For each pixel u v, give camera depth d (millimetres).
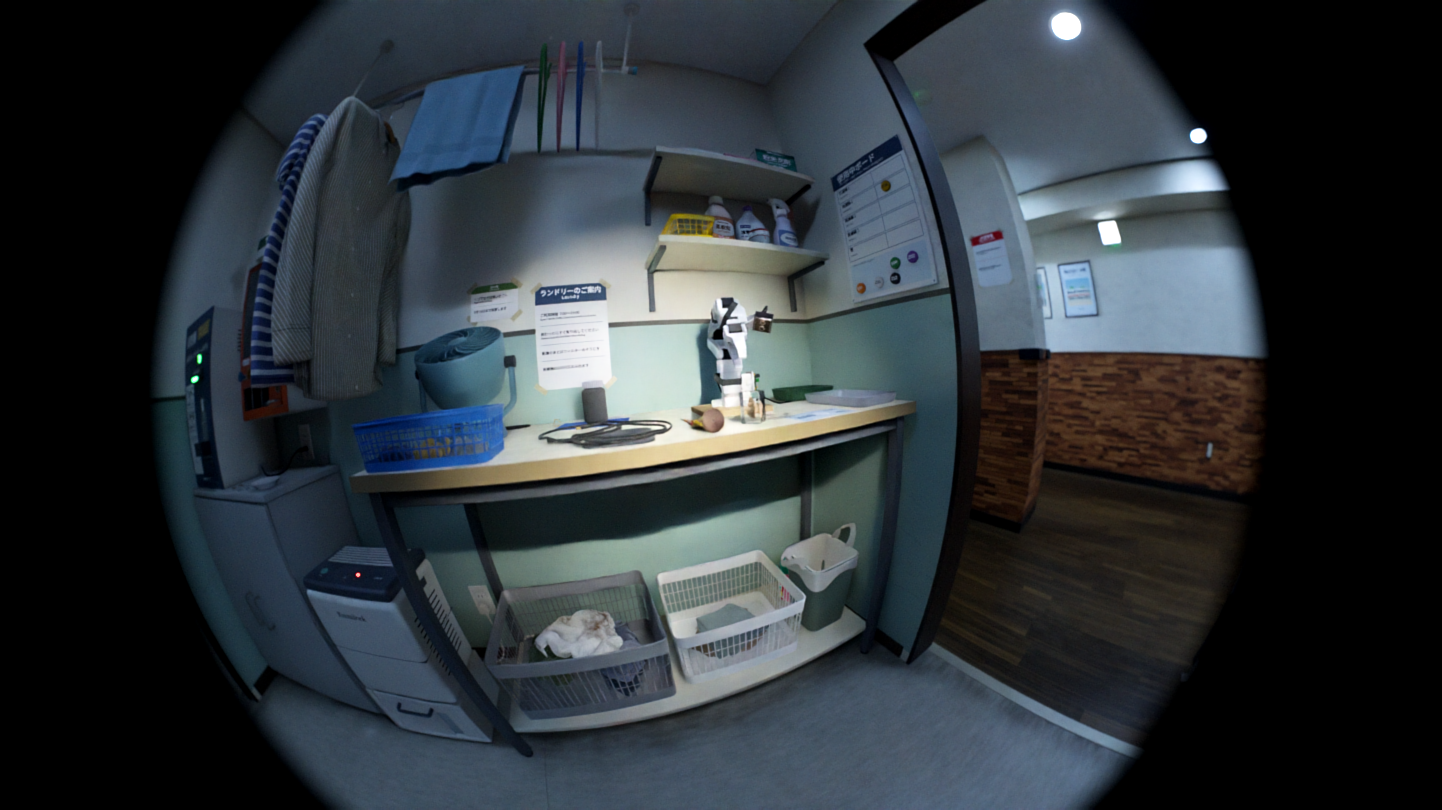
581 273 825
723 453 531
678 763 451
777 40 700
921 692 532
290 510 282
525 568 803
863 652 763
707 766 441
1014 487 1153
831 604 793
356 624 278
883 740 420
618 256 859
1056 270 1399
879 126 597
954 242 559
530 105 683
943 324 603
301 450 435
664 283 914
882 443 830
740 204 984
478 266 712
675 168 751
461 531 727
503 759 350
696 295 951
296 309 211
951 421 611
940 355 625
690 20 600
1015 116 648
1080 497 1090
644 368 910
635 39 669
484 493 396
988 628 650
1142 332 739
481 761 313
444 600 535
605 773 395
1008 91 521
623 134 819
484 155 454
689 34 674
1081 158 601
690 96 883
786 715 590
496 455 433
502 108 445
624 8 493
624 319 880
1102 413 1162
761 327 690
